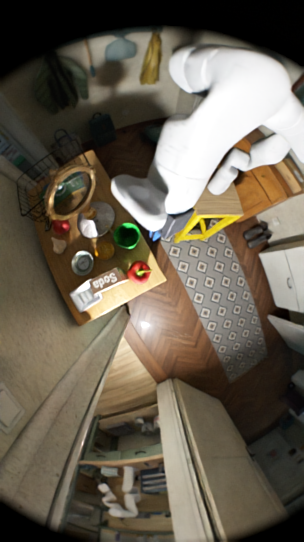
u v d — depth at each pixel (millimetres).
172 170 120
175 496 261
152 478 608
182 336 1535
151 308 1486
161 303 1489
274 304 1599
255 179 826
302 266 922
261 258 1450
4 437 70
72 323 554
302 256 880
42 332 365
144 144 1304
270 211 1199
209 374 1611
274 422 1970
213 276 1498
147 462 715
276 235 1304
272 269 1349
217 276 1501
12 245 351
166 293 1483
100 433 1424
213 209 714
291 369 1774
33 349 296
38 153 794
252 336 1604
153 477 623
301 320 1382
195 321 1531
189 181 129
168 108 1047
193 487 305
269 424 1952
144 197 141
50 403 221
